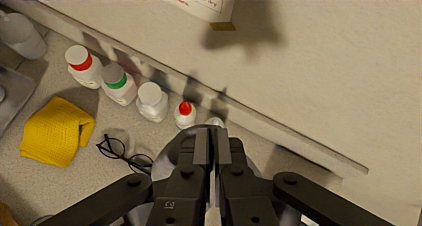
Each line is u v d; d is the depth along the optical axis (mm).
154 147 624
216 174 112
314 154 592
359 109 401
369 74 328
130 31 530
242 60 435
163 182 105
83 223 79
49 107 612
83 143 605
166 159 222
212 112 662
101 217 81
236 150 128
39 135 584
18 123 611
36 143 591
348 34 291
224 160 113
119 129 628
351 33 288
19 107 592
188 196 90
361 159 546
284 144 625
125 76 572
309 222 538
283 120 559
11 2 650
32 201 566
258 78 461
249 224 72
